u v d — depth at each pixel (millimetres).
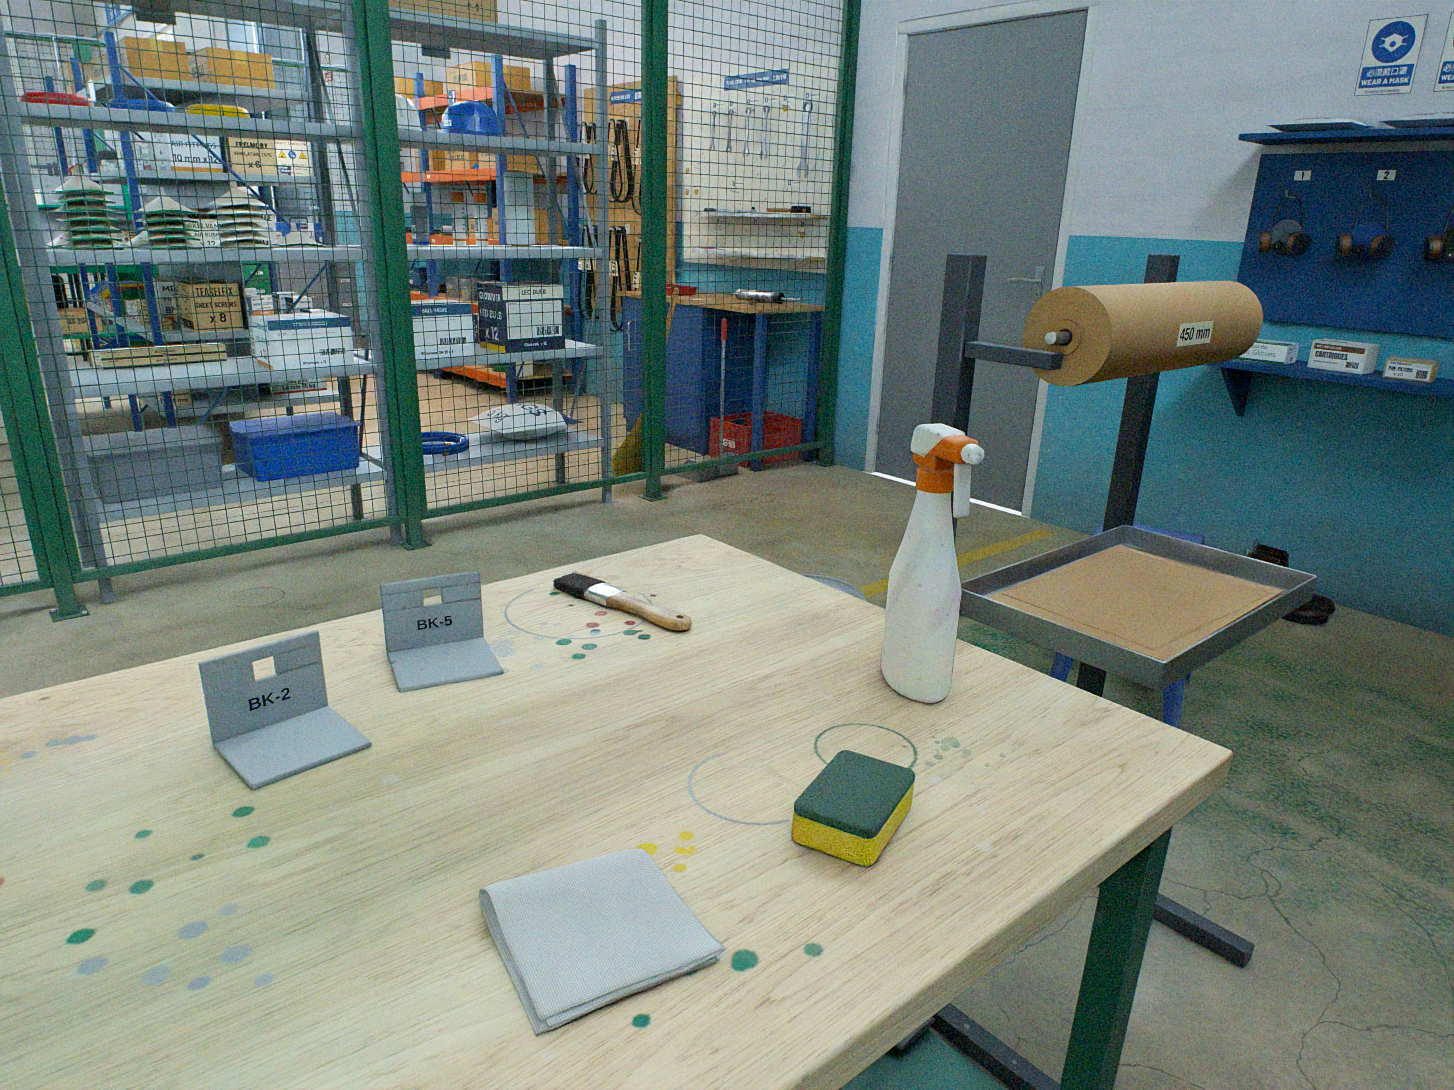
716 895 645
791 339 5184
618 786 766
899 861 685
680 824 720
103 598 3081
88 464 3155
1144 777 798
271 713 829
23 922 600
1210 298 1329
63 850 669
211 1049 514
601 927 605
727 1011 551
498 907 601
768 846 698
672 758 808
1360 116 3019
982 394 4346
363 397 3668
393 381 3454
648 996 560
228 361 3431
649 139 3862
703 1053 522
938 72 4186
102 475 3063
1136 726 880
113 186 7218
